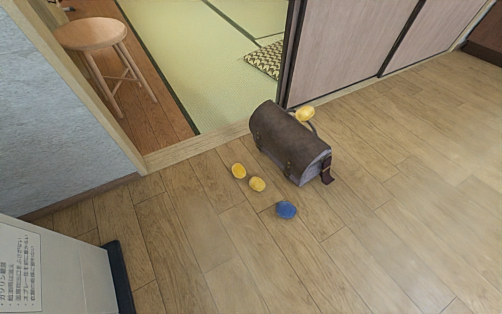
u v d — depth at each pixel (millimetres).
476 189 1059
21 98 586
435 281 814
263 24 2127
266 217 948
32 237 521
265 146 1046
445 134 1280
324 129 1280
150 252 848
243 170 1033
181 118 1305
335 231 918
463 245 896
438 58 1811
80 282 603
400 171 1112
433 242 900
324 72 1269
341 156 1162
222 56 1745
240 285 789
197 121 1294
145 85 1255
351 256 858
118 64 1639
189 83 1518
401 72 1672
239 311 742
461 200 1021
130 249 853
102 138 794
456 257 867
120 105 1362
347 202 1000
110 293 711
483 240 911
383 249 878
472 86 1579
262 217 948
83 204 961
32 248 507
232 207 972
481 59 1810
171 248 860
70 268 592
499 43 1671
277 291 780
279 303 758
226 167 1101
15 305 409
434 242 900
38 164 746
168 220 928
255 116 1000
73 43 937
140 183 1032
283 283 796
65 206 939
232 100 1418
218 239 886
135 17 2146
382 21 1195
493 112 1409
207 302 755
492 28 1669
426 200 1016
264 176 1075
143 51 1762
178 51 1776
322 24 992
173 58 1710
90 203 964
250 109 1369
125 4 2332
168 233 895
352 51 1257
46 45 530
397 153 1184
